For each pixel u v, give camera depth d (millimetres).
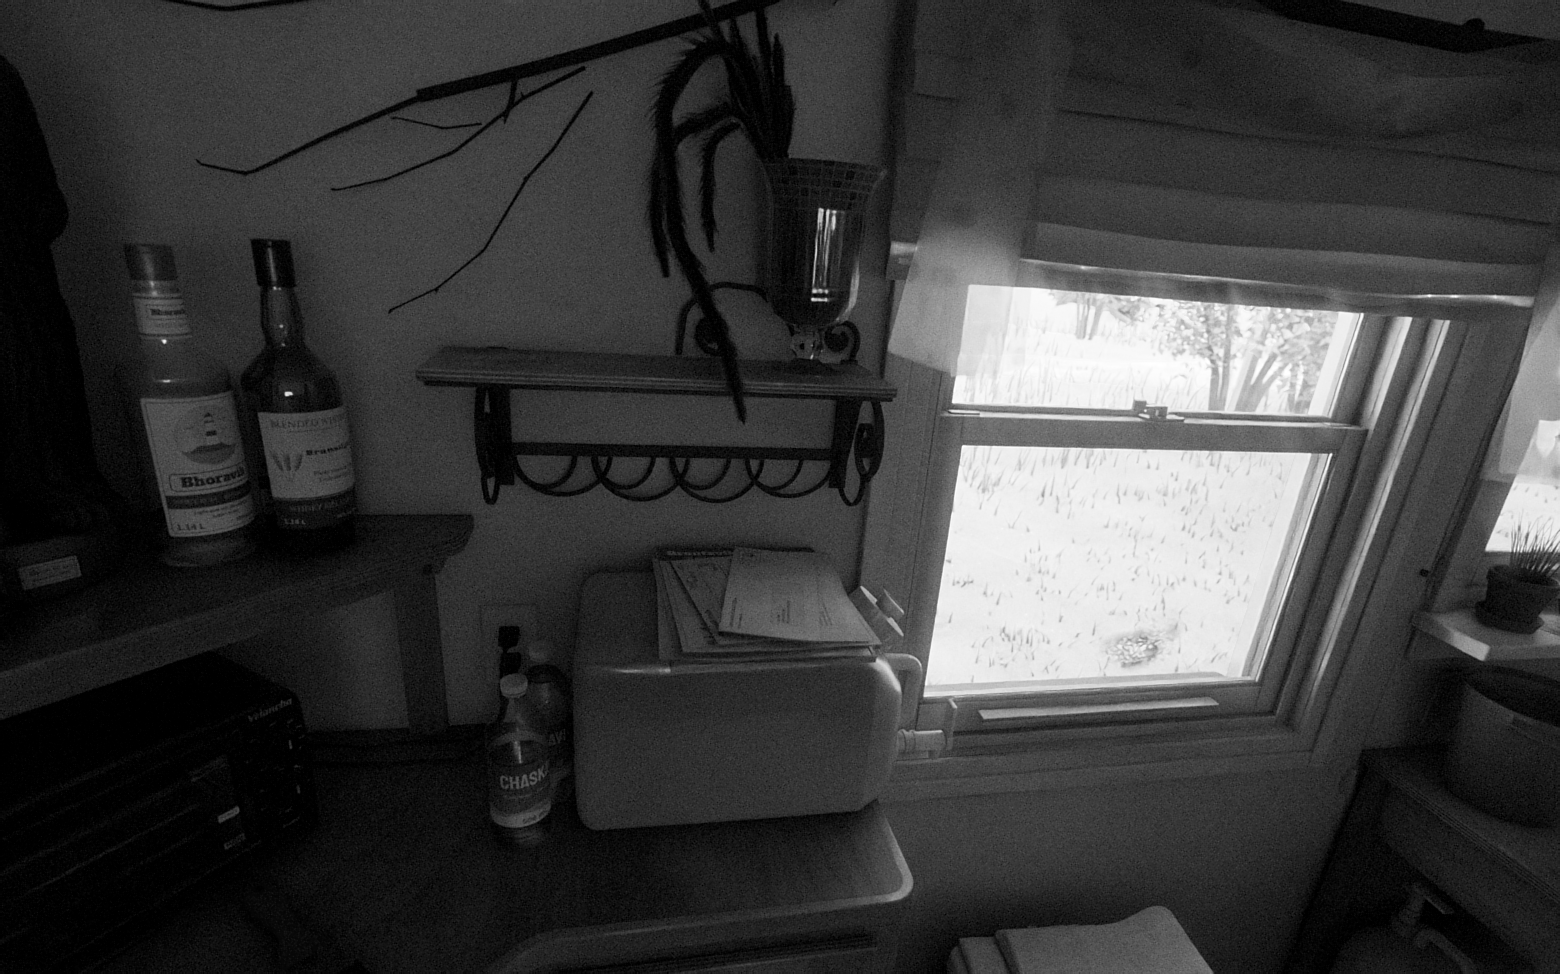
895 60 885
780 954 844
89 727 703
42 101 746
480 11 790
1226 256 975
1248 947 1628
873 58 879
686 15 828
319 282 847
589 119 844
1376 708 1442
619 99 843
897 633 955
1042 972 1226
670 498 1017
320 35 771
